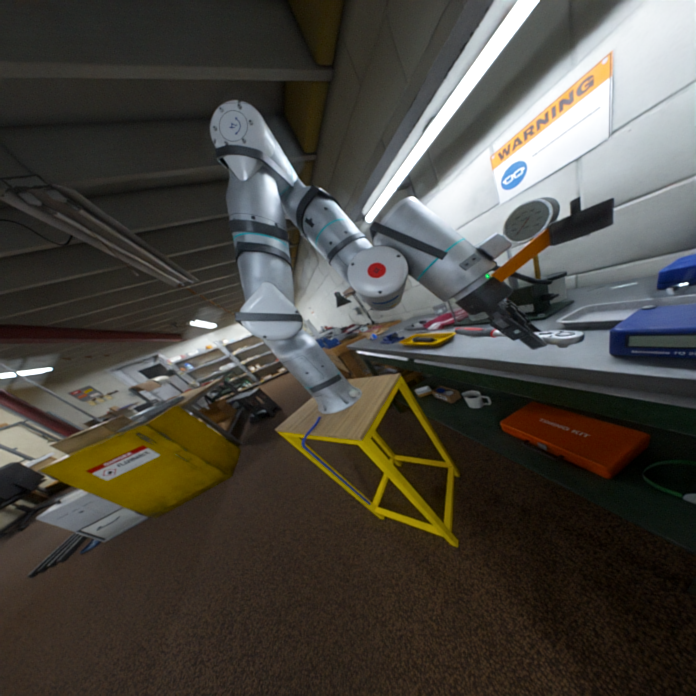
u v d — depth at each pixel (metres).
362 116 0.843
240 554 0.971
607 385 0.284
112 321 2.614
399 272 0.296
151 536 1.315
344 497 1.061
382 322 1.995
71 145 0.819
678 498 0.514
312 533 0.939
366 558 0.769
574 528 0.641
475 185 0.708
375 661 0.540
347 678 0.531
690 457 0.582
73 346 2.785
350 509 0.984
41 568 1.364
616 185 0.496
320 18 0.664
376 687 0.503
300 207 0.375
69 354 3.049
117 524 1.429
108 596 1.015
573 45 0.426
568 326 0.428
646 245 0.521
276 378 5.206
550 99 0.487
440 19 0.533
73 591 1.124
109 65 0.589
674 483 0.543
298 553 0.877
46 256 1.331
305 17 0.693
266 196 0.348
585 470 0.646
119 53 0.590
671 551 0.534
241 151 0.307
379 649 0.556
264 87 0.928
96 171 0.860
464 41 0.374
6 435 2.946
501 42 0.369
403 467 1.106
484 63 0.397
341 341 1.699
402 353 0.741
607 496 0.567
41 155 0.796
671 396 0.251
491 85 0.539
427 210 0.275
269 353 5.414
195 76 0.677
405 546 0.759
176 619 0.807
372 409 0.494
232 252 2.039
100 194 1.118
